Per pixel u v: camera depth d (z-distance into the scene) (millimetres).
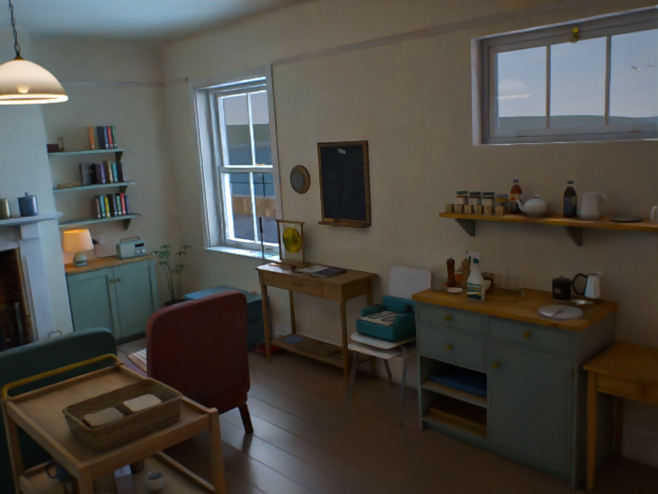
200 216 5920
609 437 3233
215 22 4942
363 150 4202
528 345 3015
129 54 5716
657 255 2961
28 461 2801
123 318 5518
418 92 3810
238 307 3491
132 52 5735
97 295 5335
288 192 4895
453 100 3637
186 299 5464
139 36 5371
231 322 3462
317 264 4722
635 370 2744
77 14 4341
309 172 4672
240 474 3298
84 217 5567
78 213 5525
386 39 3892
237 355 3580
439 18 3608
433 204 3878
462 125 3623
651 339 3051
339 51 4217
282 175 4912
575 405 2888
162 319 3144
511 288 3442
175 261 6269
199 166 5742
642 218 2886
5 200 4561
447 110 3680
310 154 4628
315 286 4298
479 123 3625
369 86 4089
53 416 2172
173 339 3202
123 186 5703
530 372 3028
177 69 5758
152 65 5887
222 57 5215
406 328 3751
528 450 3117
